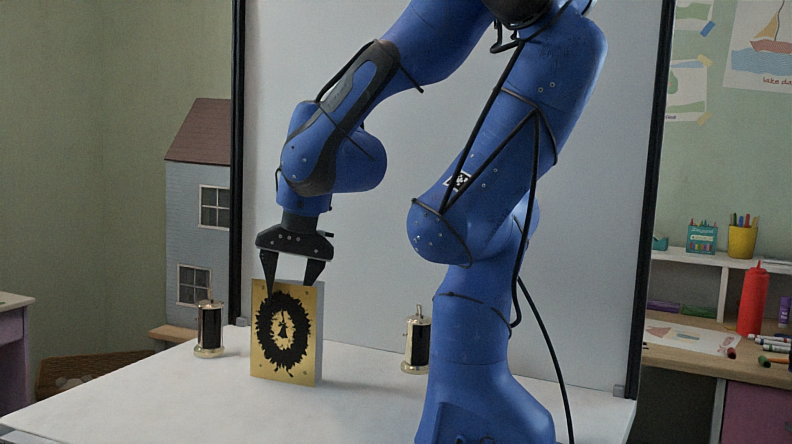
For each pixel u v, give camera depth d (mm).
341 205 1530
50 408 1181
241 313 1662
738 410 1679
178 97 2862
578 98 951
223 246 2386
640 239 1286
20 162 2701
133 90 2946
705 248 2077
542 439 1033
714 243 2068
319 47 1507
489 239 994
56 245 2884
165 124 2903
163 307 3016
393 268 1501
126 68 2947
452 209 958
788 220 2075
